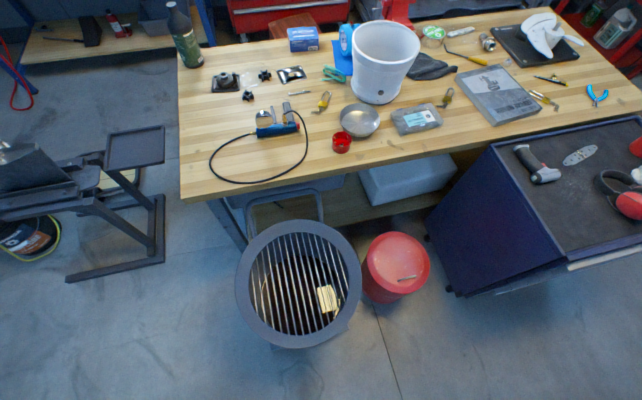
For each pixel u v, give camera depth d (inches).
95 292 64.27
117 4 100.88
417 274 53.21
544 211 38.44
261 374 57.86
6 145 42.48
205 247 69.96
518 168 41.68
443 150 42.45
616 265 71.02
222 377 57.41
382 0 50.59
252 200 43.38
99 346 59.31
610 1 111.37
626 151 43.83
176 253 69.03
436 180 64.75
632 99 48.10
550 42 50.11
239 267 43.78
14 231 59.66
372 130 42.54
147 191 76.75
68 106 90.13
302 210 66.82
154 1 95.92
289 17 97.00
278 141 41.56
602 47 100.66
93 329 60.76
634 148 43.19
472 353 60.83
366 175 65.52
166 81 96.76
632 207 36.73
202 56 48.17
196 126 42.41
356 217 66.40
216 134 41.82
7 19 96.98
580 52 53.76
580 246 36.22
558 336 62.93
